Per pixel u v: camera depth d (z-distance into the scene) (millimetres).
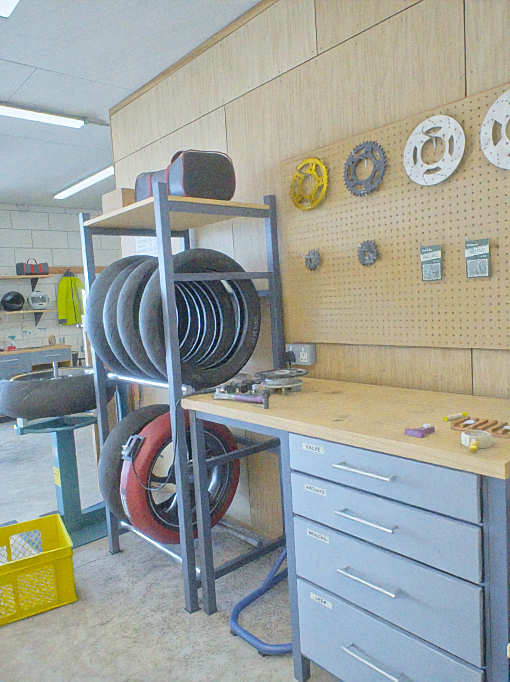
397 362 1921
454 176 1662
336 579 1455
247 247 2493
